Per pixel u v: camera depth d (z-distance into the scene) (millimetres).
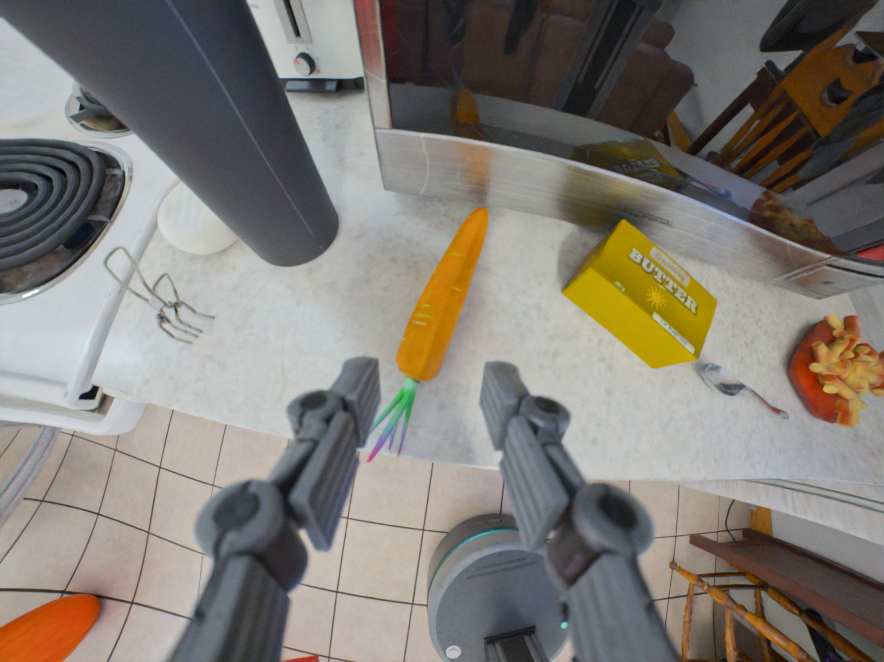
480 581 666
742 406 174
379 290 177
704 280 203
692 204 144
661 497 998
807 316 208
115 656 684
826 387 158
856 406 156
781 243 149
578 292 172
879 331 232
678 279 151
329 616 802
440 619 629
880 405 186
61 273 162
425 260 185
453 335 172
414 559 886
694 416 169
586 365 173
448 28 85
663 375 176
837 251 143
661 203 151
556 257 194
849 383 157
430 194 181
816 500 257
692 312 146
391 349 166
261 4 152
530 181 158
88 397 146
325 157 207
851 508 233
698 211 148
